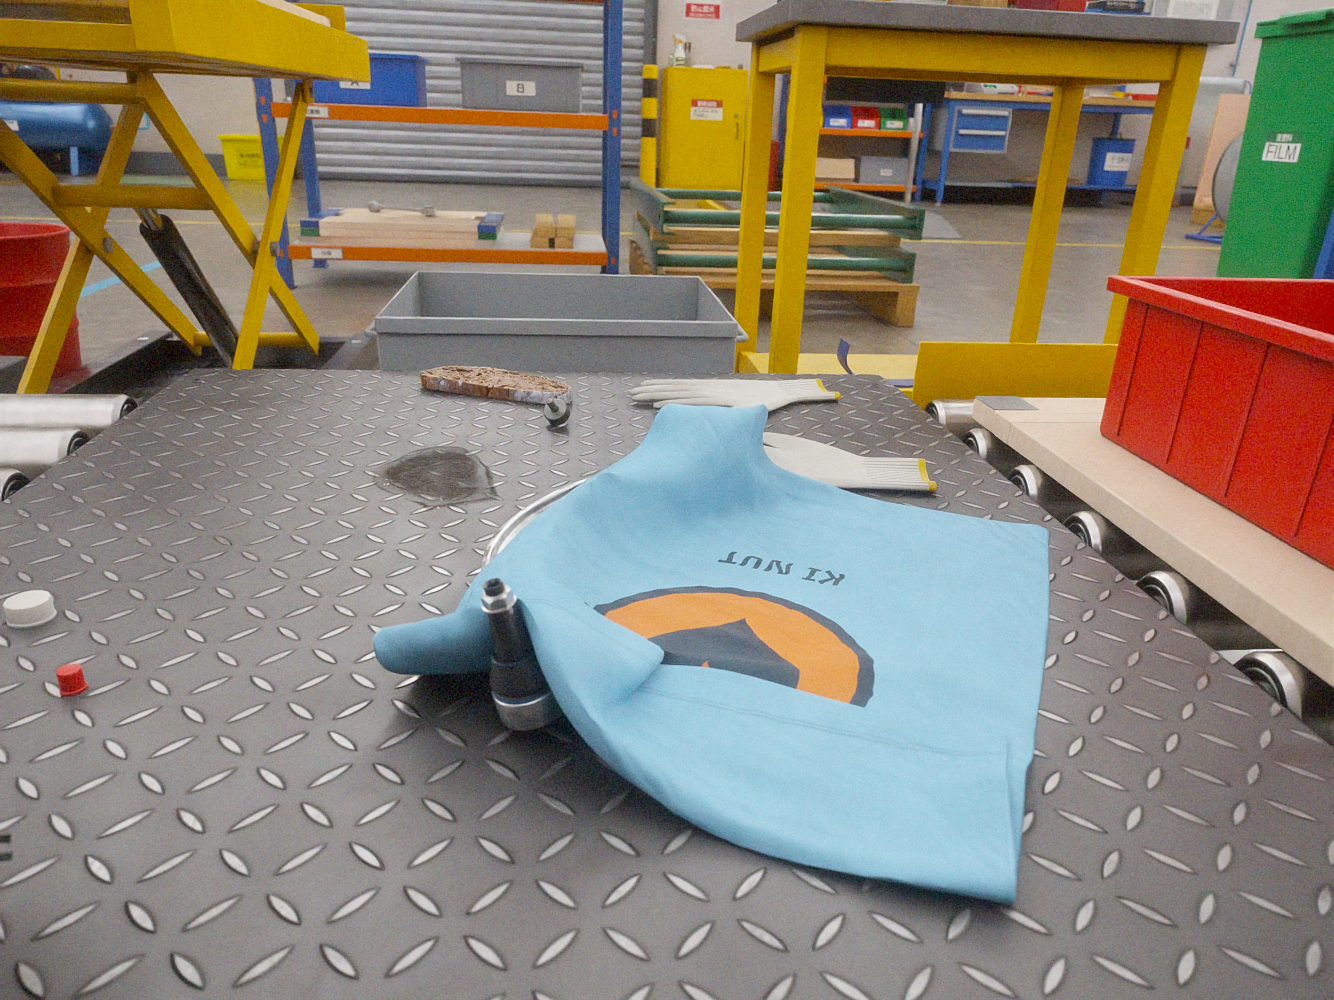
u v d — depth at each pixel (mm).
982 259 4331
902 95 1712
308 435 897
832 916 378
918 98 1718
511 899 380
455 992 339
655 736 474
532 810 428
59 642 544
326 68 1618
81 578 617
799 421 997
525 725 463
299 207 5334
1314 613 580
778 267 1438
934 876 386
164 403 973
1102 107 7069
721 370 1238
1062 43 1345
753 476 742
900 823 423
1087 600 640
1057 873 404
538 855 403
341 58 1729
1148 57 1365
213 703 495
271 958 349
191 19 1028
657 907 379
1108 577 675
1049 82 1679
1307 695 558
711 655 545
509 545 617
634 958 355
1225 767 476
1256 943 373
